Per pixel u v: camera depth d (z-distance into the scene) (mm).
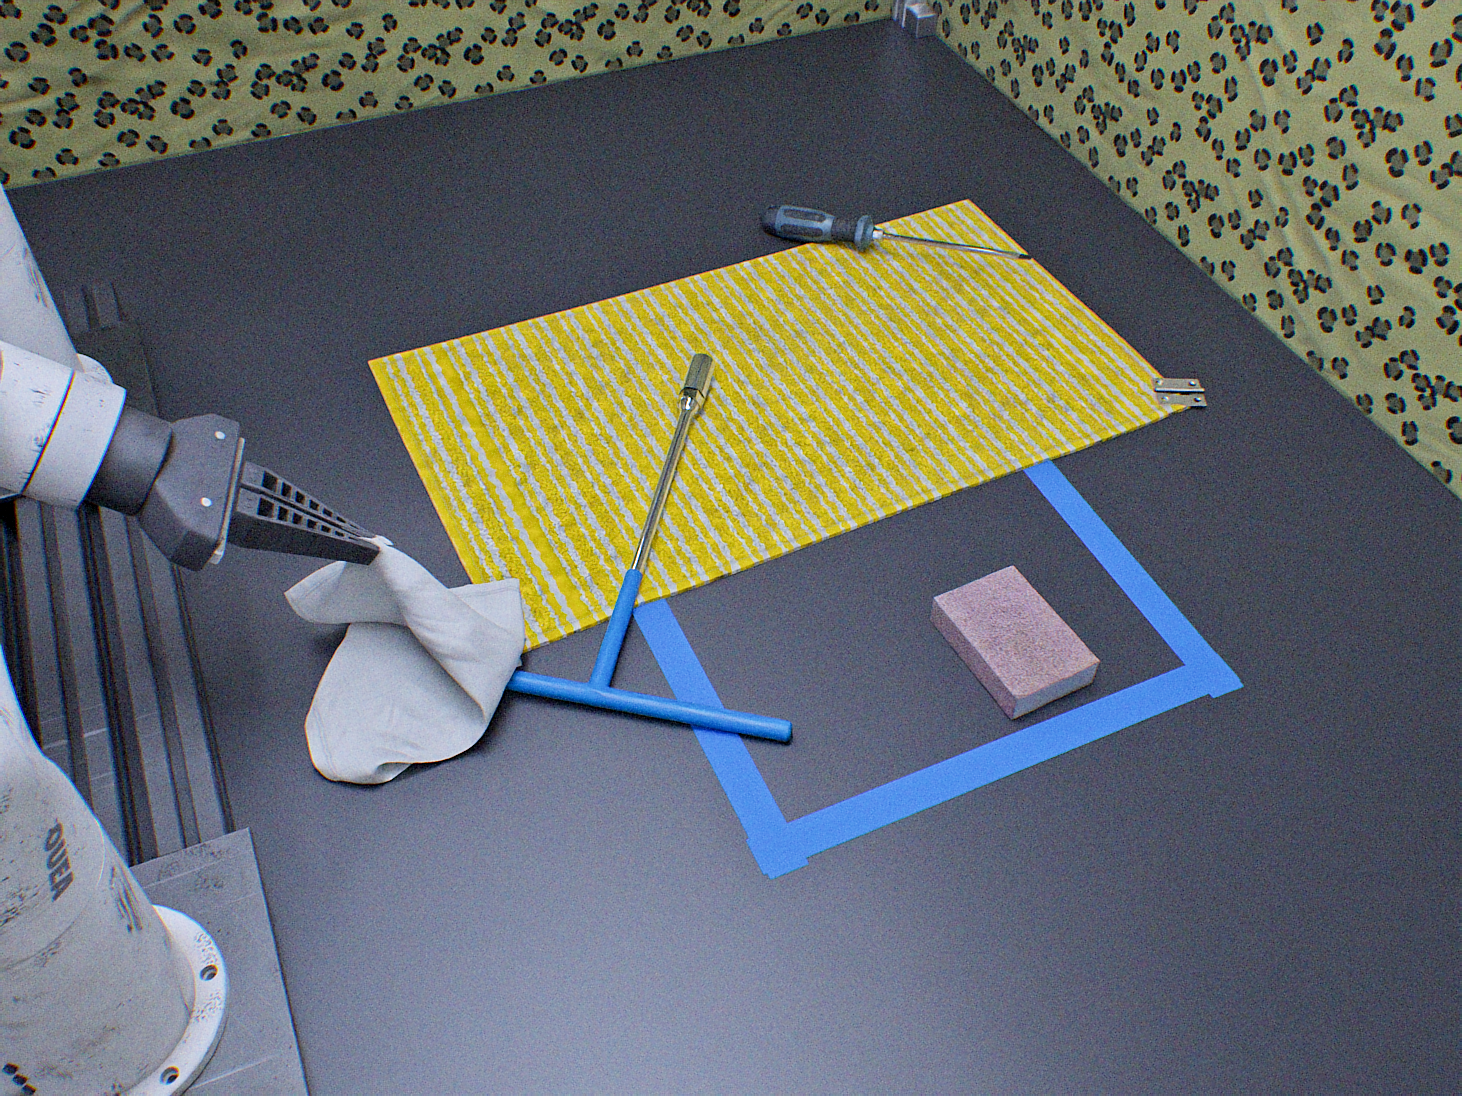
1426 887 816
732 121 1415
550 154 1364
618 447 1063
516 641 887
